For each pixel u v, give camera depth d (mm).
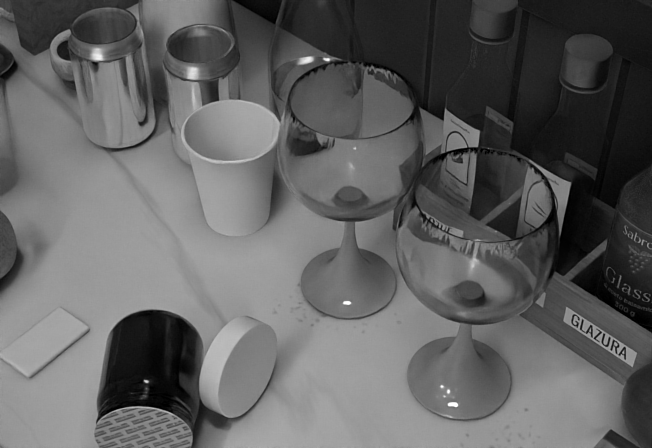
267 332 788
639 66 863
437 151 919
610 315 793
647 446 747
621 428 794
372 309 869
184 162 999
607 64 741
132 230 936
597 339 815
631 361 800
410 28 1027
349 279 868
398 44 1051
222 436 787
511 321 866
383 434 789
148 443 748
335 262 872
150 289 888
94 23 983
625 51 855
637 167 917
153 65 1027
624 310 817
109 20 985
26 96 1067
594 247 900
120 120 981
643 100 877
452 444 783
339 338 852
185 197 966
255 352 782
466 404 800
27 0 1074
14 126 1034
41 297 881
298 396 813
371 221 946
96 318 866
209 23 997
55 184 977
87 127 999
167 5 978
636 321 817
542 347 847
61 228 937
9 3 1142
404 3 1016
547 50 922
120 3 1165
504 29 786
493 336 855
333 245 925
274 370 830
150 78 1050
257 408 805
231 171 869
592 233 894
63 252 917
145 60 969
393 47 1058
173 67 922
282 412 802
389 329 859
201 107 907
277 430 791
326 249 921
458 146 859
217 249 920
